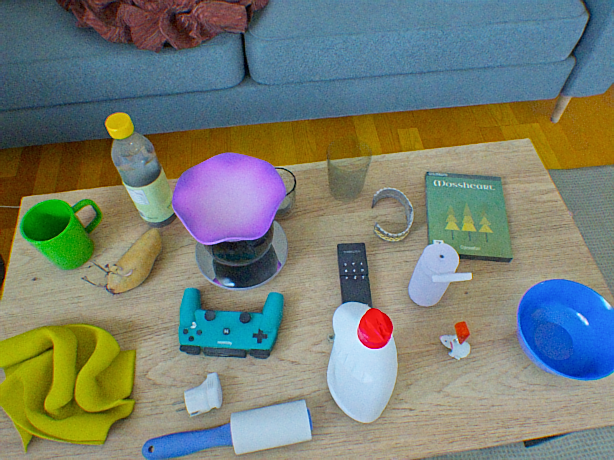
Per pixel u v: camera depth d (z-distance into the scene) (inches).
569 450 40.00
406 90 50.46
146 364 27.67
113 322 29.06
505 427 25.62
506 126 60.12
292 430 23.93
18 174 56.83
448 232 31.53
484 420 25.83
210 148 58.62
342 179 34.70
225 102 49.05
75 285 30.41
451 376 27.12
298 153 58.03
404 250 31.52
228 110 50.02
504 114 61.24
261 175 26.47
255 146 58.71
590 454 39.79
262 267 29.43
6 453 25.13
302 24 44.18
